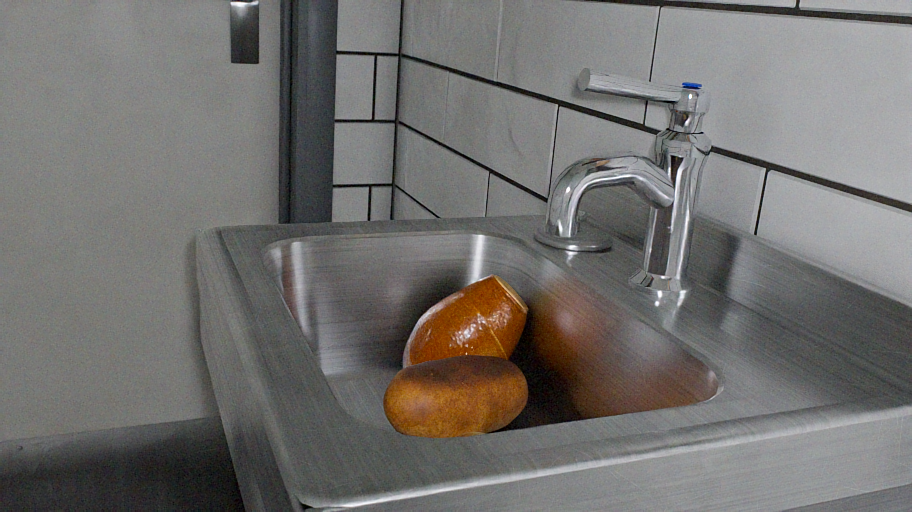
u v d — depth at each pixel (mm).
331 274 685
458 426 581
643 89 550
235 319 497
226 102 1290
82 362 1330
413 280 713
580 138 809
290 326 496
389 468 357
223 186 1327
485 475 356
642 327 551
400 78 1296
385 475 350
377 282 701
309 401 409
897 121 482
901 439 449
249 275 575
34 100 1191
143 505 1442
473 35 1031
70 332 1308
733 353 504
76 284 1290
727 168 617
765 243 568
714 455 400
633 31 719
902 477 460
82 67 1201
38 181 1225
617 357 575
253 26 1265
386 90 1299
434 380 578
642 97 554
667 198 577
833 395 457
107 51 1207
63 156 1228
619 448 384
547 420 655
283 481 347
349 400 670
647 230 599
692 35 646
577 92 811
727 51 610
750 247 576
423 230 712
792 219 559
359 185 1333
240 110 1301
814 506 443
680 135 567
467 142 1065
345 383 698
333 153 1294
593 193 762
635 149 725
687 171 571
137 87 1236
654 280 595
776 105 568
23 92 1183
